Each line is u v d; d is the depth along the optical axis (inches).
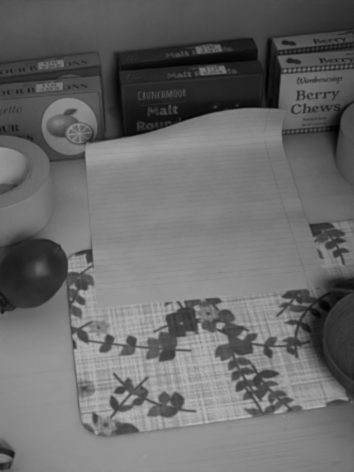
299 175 37.92
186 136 38.86
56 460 28.18
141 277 33.60
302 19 39.77
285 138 39.72
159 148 38.95
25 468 27.97
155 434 28.85
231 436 28.78
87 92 36.34
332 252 34.50
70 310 32.49
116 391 29.93
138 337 31.58
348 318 30.44
